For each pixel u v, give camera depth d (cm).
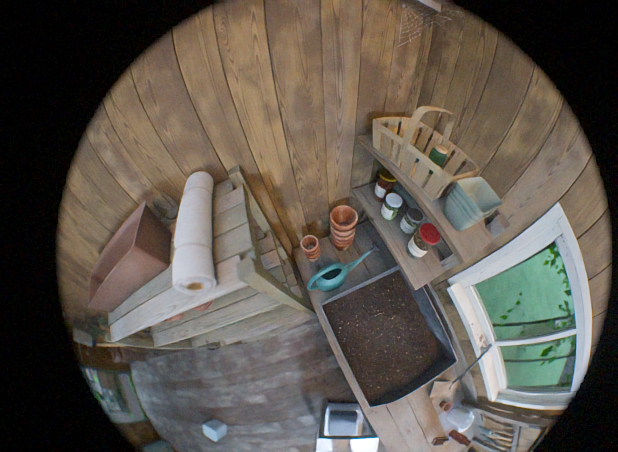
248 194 51.9
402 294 87.3
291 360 149.6
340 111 42.0
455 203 30.6
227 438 94.0
